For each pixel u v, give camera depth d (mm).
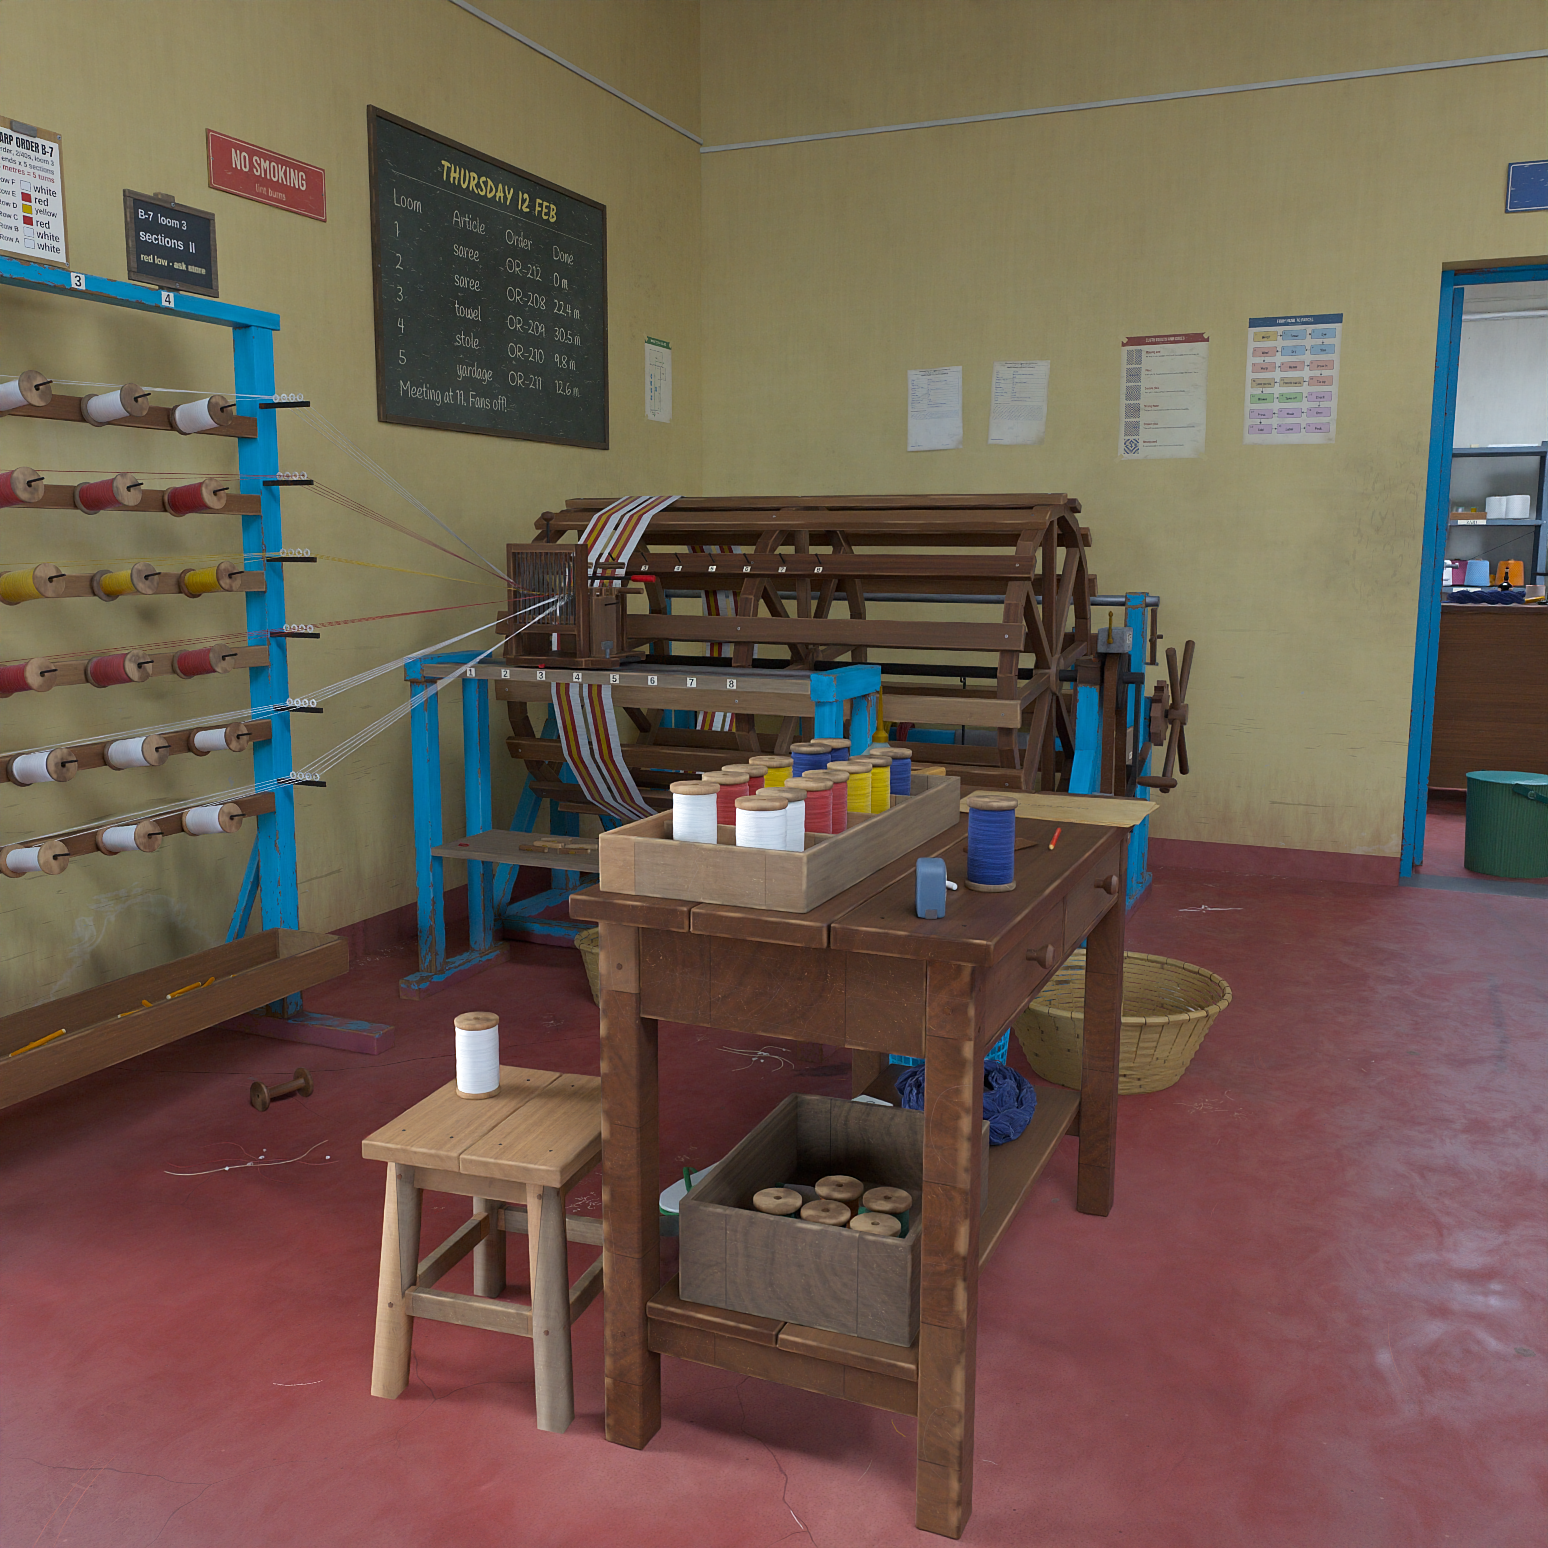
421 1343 2082
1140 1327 2134
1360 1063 3238
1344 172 4731
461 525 4351
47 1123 2868
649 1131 1795
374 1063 3209
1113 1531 1690
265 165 3523
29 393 2499
